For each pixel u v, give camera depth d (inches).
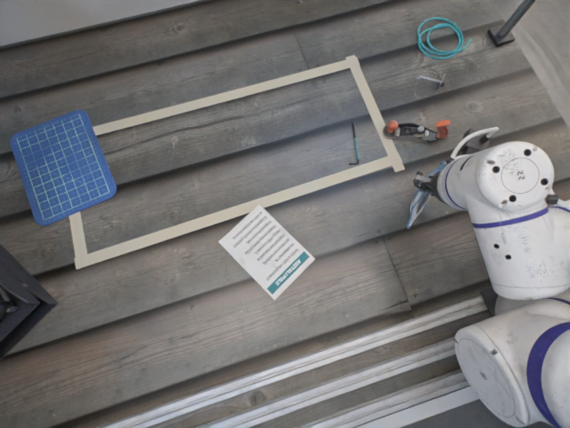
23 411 30.06
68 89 38.93
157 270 33.40
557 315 21.51
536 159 18.36
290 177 36.12
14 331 31.73
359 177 36.14
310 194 35.60
